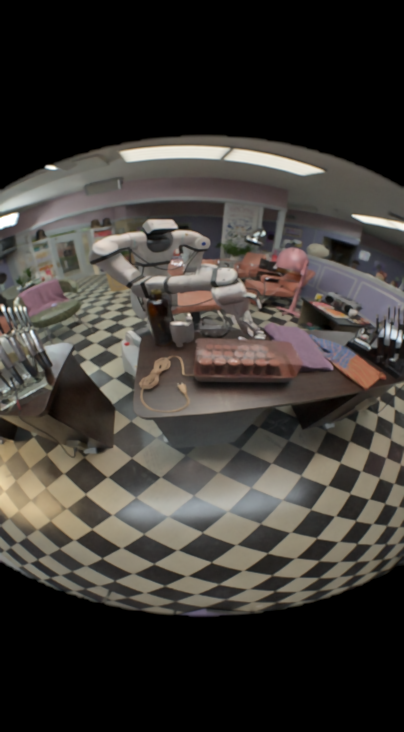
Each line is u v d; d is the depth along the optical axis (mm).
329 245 5239
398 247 2645
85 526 606
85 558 354
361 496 751
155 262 651
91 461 990
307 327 1934
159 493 878
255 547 568
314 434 1183
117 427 1200
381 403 1368
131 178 941
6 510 463
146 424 1233
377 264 4040
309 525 656
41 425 635
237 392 578
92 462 986
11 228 1075
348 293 1905
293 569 333
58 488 789
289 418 1289
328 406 945
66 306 1562
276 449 1112
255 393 577
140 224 3950
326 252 2252
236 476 979
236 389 587
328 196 1143
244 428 862
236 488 917
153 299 552
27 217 1029
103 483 885
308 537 575
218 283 505
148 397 555
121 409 1310
